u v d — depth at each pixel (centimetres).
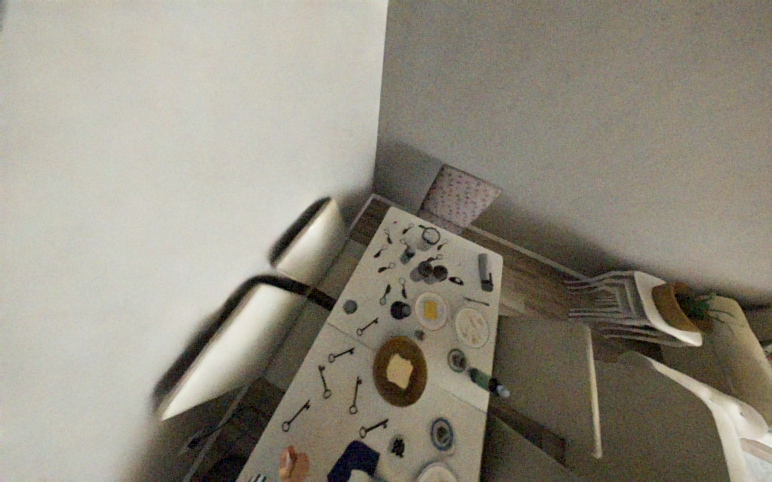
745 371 106.8
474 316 93.9
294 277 92.2
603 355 156.4
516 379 90.6
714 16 56.3
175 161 38.0
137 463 59.7
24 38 18.7
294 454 59.8
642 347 163.1
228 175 50.2
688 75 68.3
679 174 92.9
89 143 26.7
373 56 90.6
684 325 110.2
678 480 69.4
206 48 34.6
